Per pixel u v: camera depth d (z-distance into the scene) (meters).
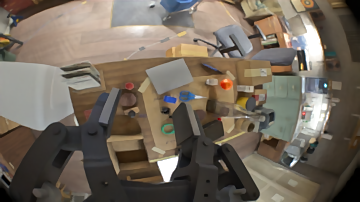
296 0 0.765
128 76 0.475
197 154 0.061
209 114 0.617
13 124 0.527
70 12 0.881
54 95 0.464
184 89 0.556
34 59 0.826
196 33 1.460
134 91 0.490
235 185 0.052
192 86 0.567
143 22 1.233
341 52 0.490
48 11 0.721
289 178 1.025
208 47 1.538
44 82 0.361
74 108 0.413
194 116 0.090
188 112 0.091
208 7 1.474
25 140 0.644
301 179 0.815
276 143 1.857
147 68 0.495
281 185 0.963
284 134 1.455
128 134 0.489
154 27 1.284
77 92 0.403
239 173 0.055
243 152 2.121
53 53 0.930
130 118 0.496
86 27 1.021
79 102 0.419
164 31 1.329
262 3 1.265
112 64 0.448
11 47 0.570
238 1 1.679
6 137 0.349
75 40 1.008
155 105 0.523
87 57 1.098
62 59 0.990
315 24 0.693
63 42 0.954
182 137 0.083
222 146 0.072
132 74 0.479
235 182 0.053
